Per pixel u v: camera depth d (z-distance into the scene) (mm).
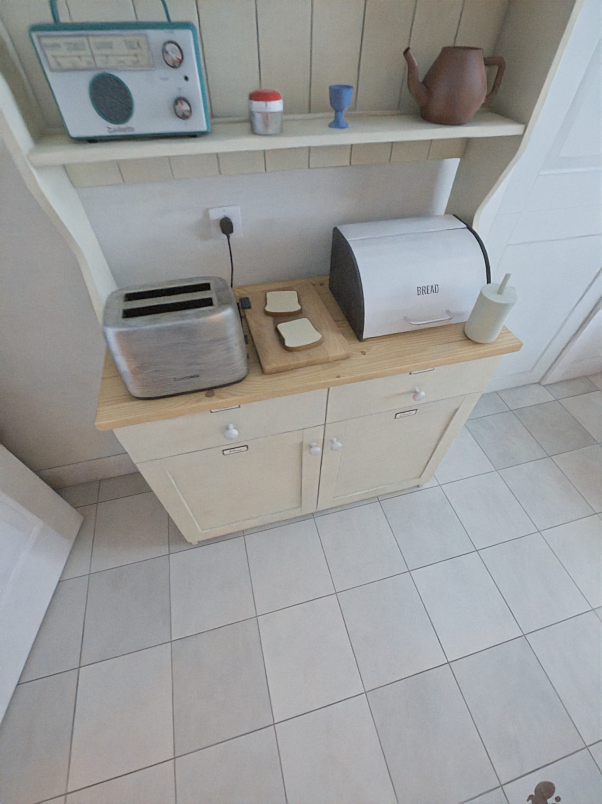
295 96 757
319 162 865
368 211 1023
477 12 727
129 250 934
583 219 1244
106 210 852
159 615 1257
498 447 1740
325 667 1164
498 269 1325
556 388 2005
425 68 777
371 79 768
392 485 1436
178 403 761
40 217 827
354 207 1004
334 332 890
